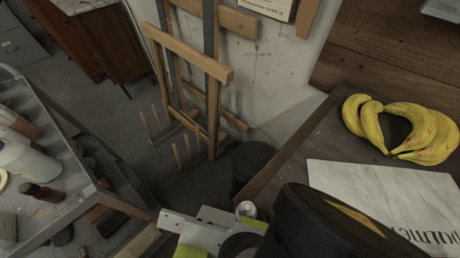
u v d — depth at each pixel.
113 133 1.514
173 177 1.285
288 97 0.775
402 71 0.437
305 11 0.491
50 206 0.426
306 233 0.059
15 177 0.469
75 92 1.811
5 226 0.377
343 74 0.534
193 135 1.491
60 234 0.668
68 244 0.671
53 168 0.454
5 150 0.373
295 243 0.063
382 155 0.388
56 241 0.657
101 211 0.710
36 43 2.025
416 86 0.436
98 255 0.649
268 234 0.079
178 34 1.074
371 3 0.402
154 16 1.139
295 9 0.537
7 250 0.375
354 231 0.059
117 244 0.667
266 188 0.351
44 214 0.417
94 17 1.211
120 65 1.494
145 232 0.961
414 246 0.074
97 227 0.678
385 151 0.377
